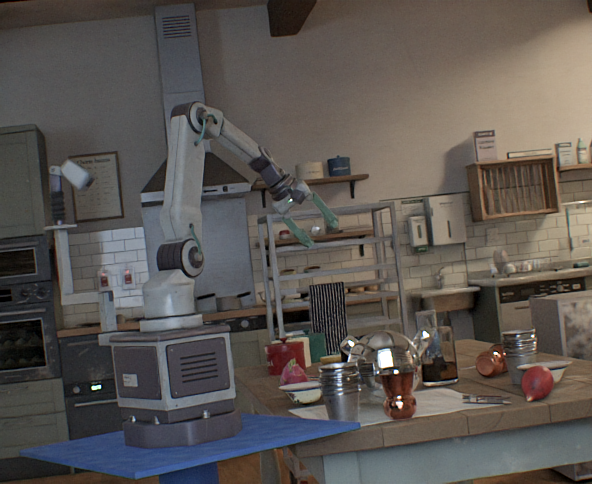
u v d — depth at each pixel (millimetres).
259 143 7574
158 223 7458
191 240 2206
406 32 7733
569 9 7894
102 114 7446
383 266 5377
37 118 7390
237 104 7564
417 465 2323
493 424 2269
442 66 7757
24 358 7210
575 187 7839
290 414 2596
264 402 2883
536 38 7853
